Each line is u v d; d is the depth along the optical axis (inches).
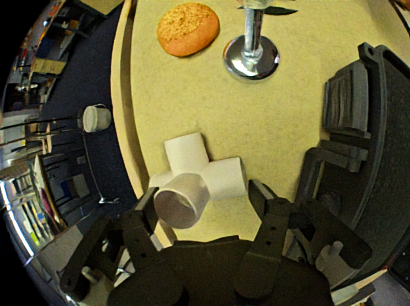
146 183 7.29
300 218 3.03
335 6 3.53
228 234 6.56
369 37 3.77
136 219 2.24
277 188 5.87
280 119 5.26
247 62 4.26
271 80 4.95
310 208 2.83
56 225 53.55
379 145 2.47
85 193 44.53
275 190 5.90
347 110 3.02
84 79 34.39
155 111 5.40
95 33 27.72
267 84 4.99
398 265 2.98
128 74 6.13
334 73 4.66
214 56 4.81
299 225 3.09
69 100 36.87
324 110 4.81
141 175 6.99
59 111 38.63
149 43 4.62
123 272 15.80
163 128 5.55
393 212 3.06
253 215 6.22
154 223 3.12
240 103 5.21
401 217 3.13
